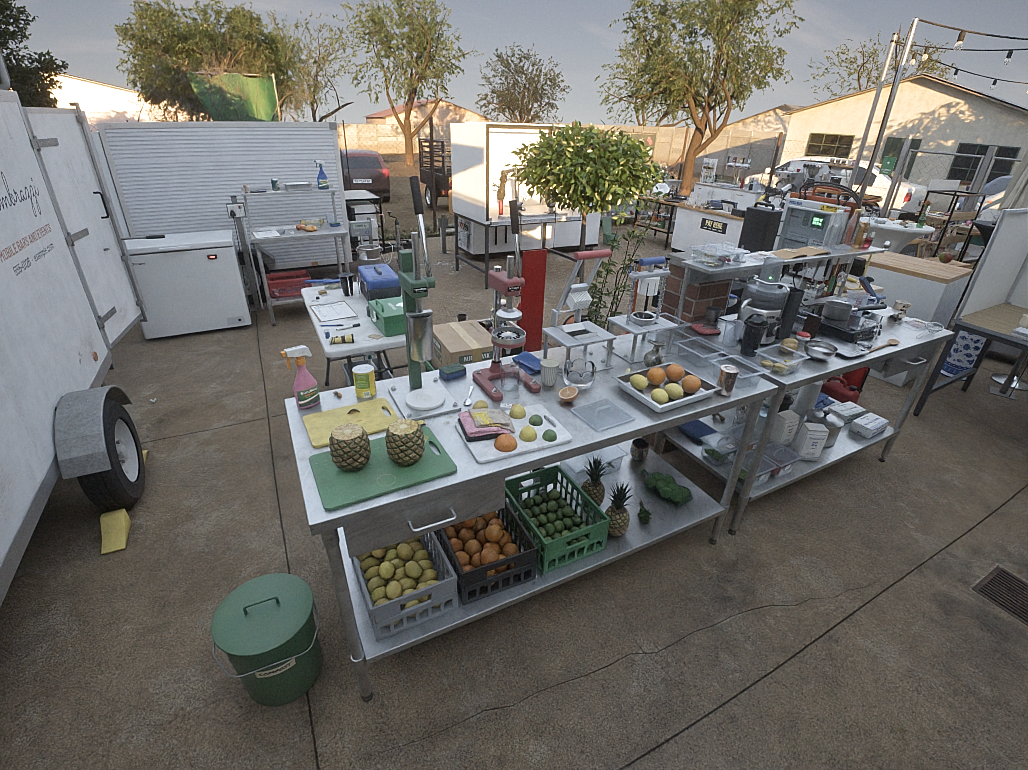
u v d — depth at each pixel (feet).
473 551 6.251
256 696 5.342
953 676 5.886
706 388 6.198
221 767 4.854
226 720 5.265
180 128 14.494
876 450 10.318
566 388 5.925
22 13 21.785
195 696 5.473
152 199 14.955
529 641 6.278
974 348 13.066
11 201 6.930
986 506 8.766
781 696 5.689
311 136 16.218
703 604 6.835
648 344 7.468
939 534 8.114
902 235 15.326
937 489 9.188
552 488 7.725
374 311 9.055
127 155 14.180
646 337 7.766
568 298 6.444
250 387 11.941
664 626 6.516
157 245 13.166
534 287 13.079
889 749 5.151
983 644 6.272
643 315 7.192
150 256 13.170
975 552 7.748
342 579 4.523
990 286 10.817
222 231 14.914
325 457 4.724
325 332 8.600
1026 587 7.108
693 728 5.366
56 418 6.956
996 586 7.130
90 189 9.919
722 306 8.825
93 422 7.064
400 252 5.191
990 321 10.470
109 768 4.762
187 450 9.607
